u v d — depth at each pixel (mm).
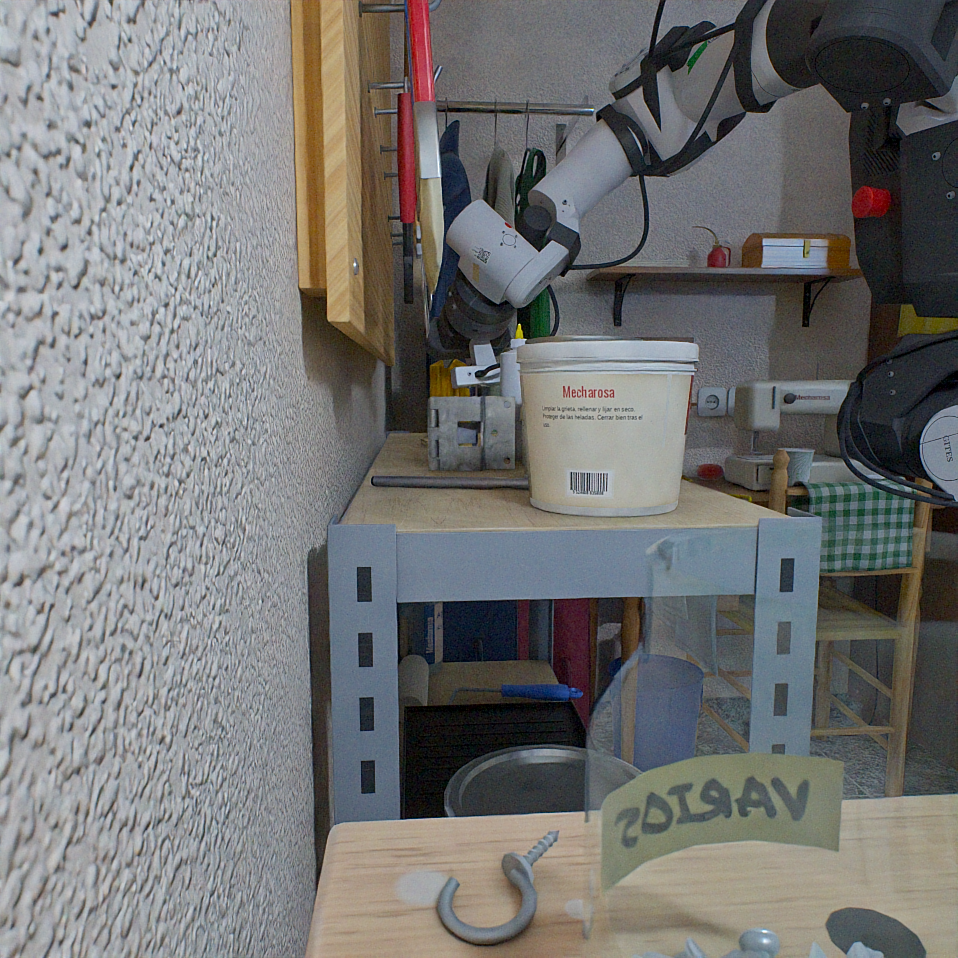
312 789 455
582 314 2075
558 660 1763
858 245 846
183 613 208
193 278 221
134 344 174
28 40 127
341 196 395
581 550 431
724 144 2050
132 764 170
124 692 166
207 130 238
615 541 432
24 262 125
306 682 435
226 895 251
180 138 210
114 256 163
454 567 426
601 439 451
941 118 695
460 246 869
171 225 201
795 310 2121
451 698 1125
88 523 149
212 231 242
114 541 161
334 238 397
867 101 683
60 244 138
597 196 884
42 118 132
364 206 534
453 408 708
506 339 1053
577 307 2072
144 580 179
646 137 882
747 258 2037
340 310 402
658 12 776
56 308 136
